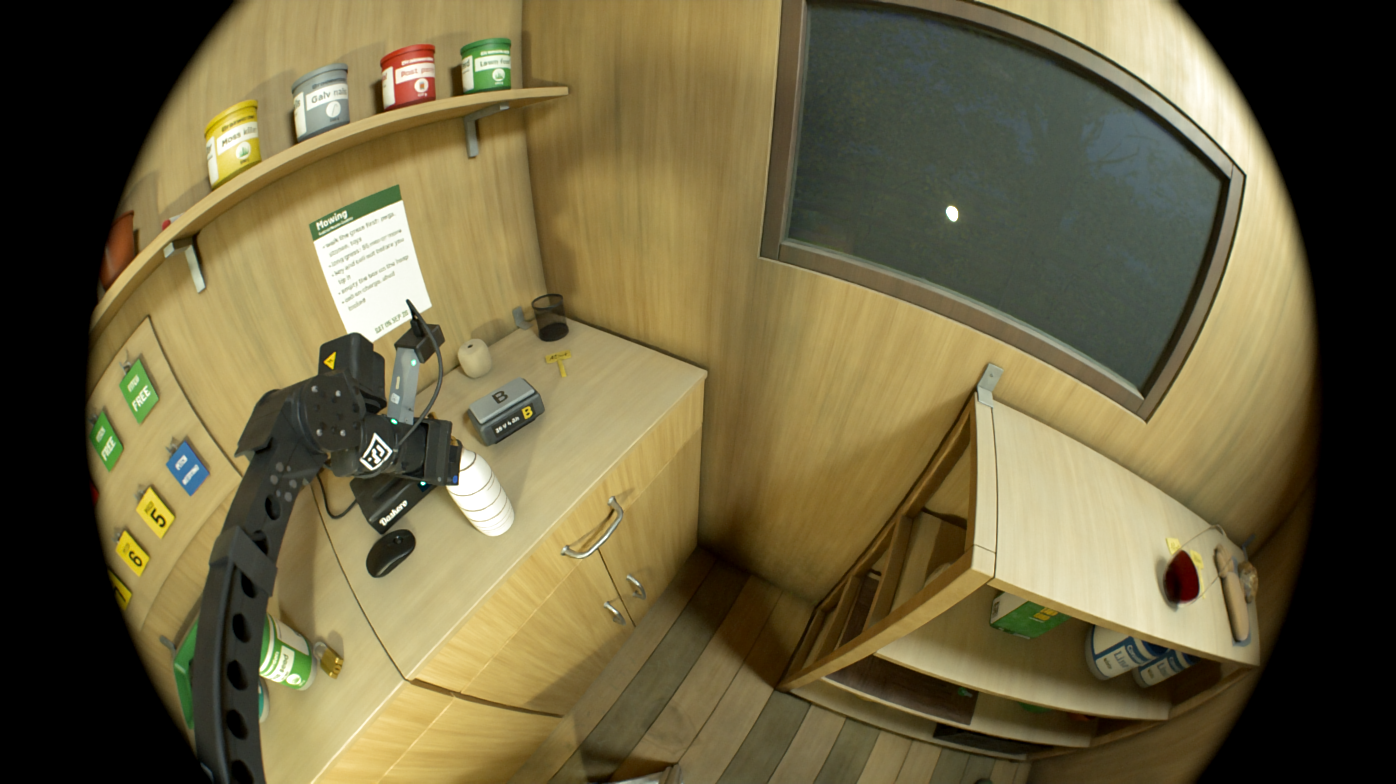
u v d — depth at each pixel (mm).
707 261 682
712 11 372
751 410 847
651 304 821
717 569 1351
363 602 360
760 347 735
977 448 420
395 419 293
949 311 499
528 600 524
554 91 532
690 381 787
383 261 546
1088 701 303
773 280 634
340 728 200
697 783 751
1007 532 320
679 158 577
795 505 959
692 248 681
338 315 495
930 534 666
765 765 798
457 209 651
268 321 350
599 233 775
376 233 505
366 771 206
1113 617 207
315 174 328
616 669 1037
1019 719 513
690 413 833
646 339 896
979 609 528
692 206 626
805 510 949
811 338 661
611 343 888
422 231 600
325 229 399
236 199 175
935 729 750
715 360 818
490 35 457
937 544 647
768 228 588
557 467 601
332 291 464
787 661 1078
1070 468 386
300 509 442
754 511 1074
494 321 881
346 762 177
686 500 1041
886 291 542
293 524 413
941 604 347
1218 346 176
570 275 908
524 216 822
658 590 1154
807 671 745
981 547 312
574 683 818
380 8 215
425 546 457
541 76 575
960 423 538
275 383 395
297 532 405
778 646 1121
